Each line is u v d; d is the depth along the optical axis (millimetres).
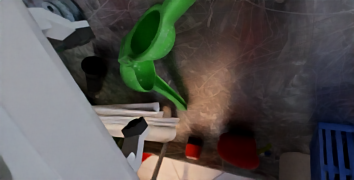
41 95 96
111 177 115
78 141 105
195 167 623
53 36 139
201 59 246
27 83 93
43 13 119
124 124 382
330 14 150
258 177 500
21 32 97
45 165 91
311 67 202
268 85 250
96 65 333
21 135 86
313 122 293
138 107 393
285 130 345
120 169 122
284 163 415
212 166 575
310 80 219
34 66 98
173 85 329
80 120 109
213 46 220
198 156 534
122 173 122
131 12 214
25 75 93
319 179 260
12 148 82
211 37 209
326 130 275
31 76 95
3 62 87
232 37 200
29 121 89
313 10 152
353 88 209
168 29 166
